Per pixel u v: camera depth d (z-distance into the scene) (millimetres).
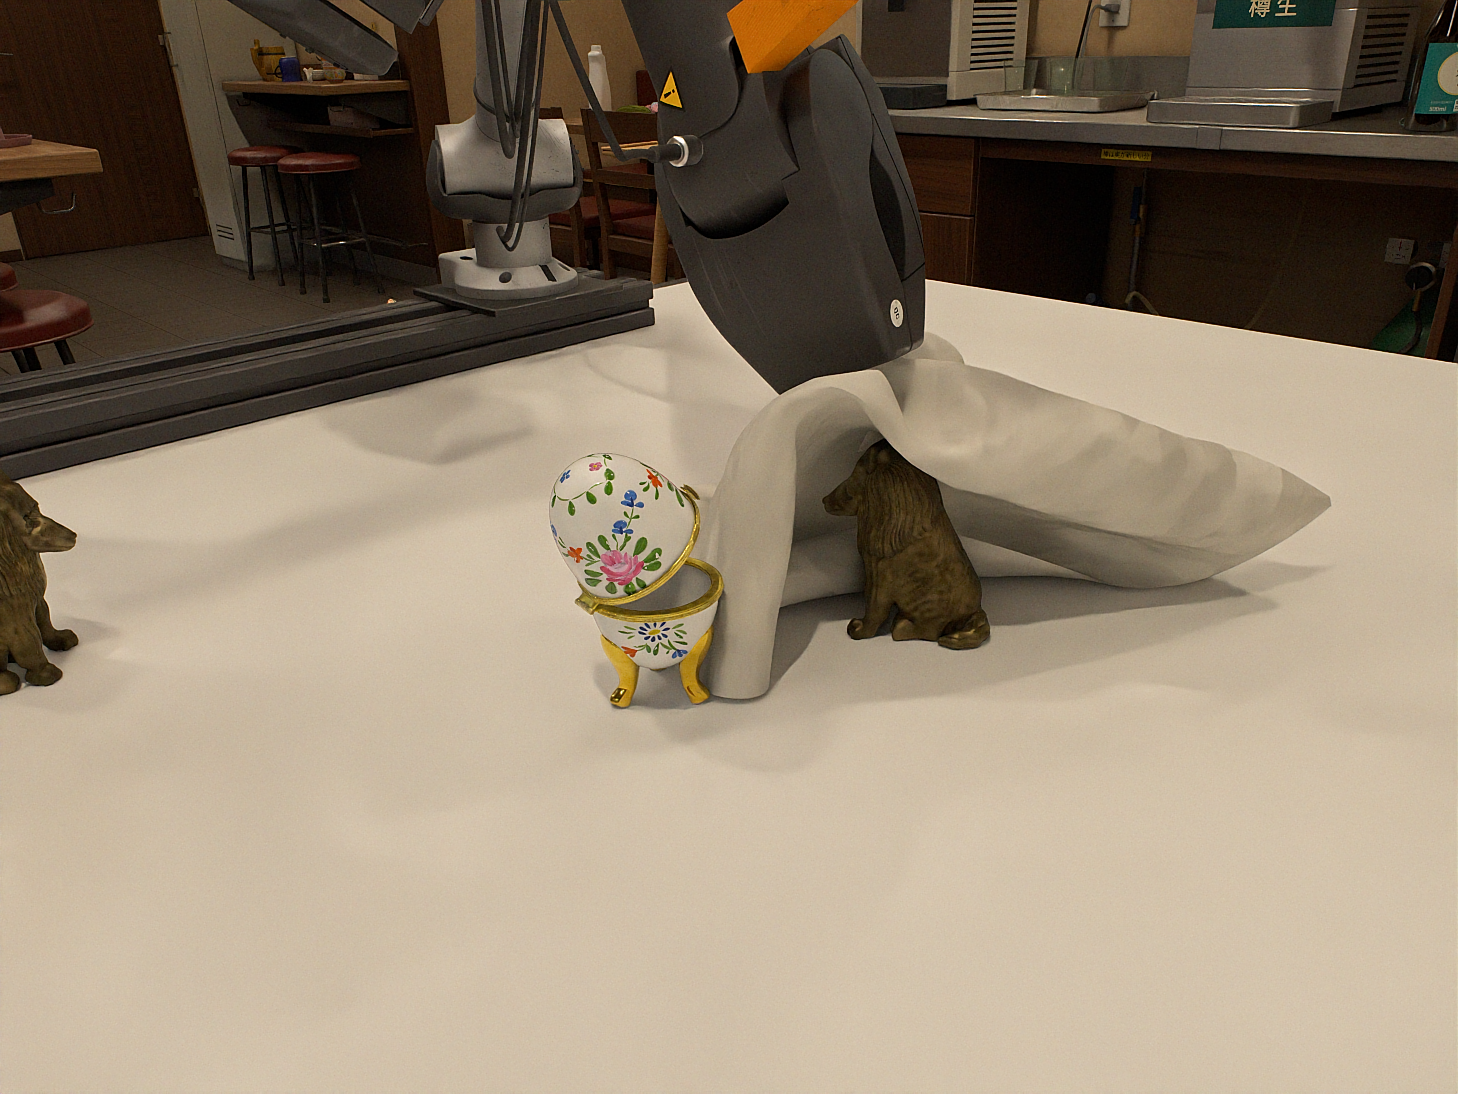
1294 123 1769
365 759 423
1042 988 314
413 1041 304
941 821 381
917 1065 292
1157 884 351
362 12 4763
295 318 4529
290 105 5286
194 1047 304
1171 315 2592
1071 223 2506
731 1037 302
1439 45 1616
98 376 787
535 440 750
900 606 487
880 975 320
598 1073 293
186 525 634
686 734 432
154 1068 298
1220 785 395
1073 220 2508
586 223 3878
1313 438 714
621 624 422
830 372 464
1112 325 989
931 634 489
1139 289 2629
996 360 897
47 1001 320
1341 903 341
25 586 467
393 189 5000
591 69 4196
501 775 412
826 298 440
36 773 421
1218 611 510
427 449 740
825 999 313
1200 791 392
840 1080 289
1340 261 2296
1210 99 1953
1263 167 1829
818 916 342
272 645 505
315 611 534
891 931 336
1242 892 347
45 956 336
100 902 356
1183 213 2498
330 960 331
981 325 1002
